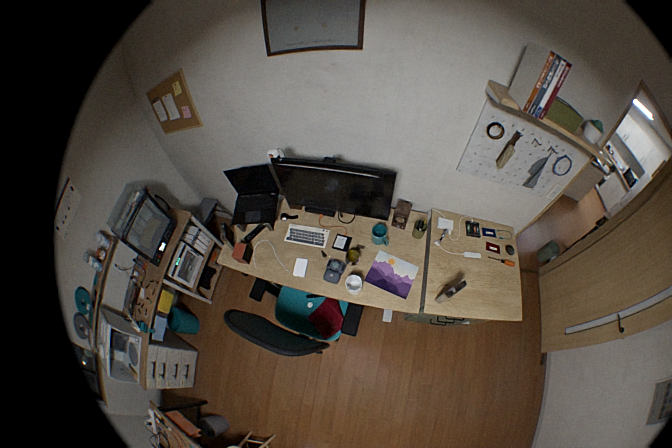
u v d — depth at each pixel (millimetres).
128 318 556
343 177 799
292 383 1258
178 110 658
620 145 2296
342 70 607
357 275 1030
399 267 1070
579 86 402
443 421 1203
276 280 966
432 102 687
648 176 1380
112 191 474
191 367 1002
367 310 1630
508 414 1205
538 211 1077
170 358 779
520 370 1425
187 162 1109
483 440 1083
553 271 1671
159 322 751
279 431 1009
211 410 922
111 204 485
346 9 378
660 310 369
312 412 1160
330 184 847
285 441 968
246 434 906
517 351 1519
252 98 703
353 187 845
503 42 401
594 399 667
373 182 801
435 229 1184
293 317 1120
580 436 541
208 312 1392
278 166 780
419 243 1152
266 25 387
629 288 715
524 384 1351
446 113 717
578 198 2666
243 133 895
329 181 831
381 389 1326
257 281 1025
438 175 1025
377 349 1484
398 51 524
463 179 1013
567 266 1478
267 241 1062
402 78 618
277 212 1160
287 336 832
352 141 919
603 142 534
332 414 1176
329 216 1171
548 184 860
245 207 1034
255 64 548
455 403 1287
